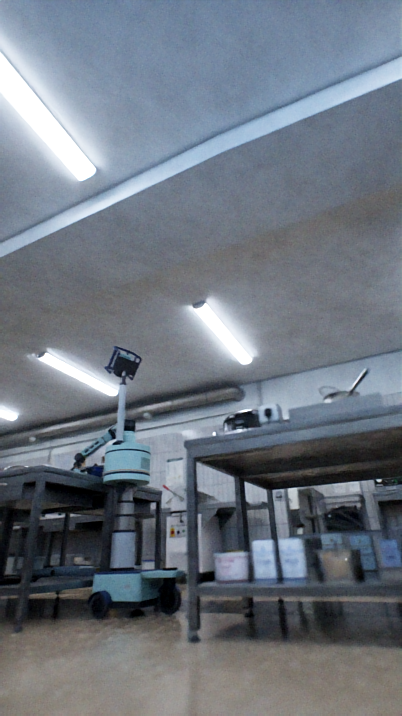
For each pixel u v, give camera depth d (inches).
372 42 79.74
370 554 72.49
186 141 97.35
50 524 229.07
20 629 76.75
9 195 109.70
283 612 86.14
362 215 121.34
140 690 40.17
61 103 88.09
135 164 102.52
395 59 82.48
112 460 106.27
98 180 106.44
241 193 103.80
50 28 75.57
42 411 270.31
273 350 201.08
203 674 44.58
